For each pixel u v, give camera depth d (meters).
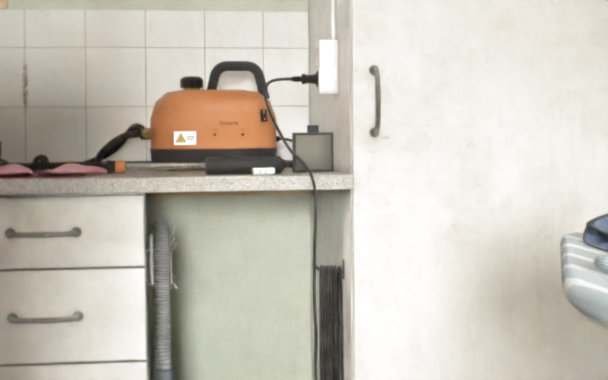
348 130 2.233
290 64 2.760
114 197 2.104
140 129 2.452
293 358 2.794
